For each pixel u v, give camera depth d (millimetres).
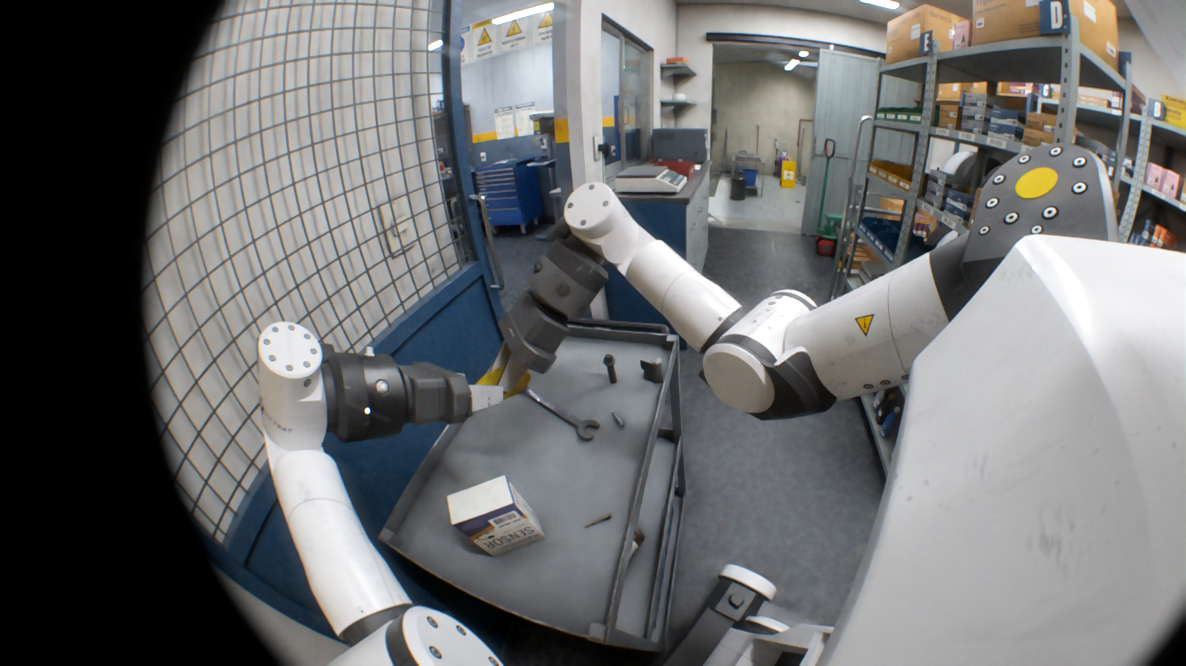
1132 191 741
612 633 257
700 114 3463
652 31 2178
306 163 256
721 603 713
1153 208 741
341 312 380
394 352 470
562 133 1397
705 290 361
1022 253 80
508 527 317
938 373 83
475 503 294
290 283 258
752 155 5979
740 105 7028
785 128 7220
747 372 281
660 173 1739
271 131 159
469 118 3460
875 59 2889
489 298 786
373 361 212
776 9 2786
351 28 214
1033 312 60
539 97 3376
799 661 269
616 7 1435
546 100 3399
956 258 184
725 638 389
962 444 54
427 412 253
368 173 411
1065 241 73
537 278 373
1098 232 84
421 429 523
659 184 1627
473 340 731
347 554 77
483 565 304
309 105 201
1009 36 509
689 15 2881
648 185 1632
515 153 3742
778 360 280
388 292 506
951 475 50
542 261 382
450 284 629
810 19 2809
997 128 670
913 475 60
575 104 1327
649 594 556
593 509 422
